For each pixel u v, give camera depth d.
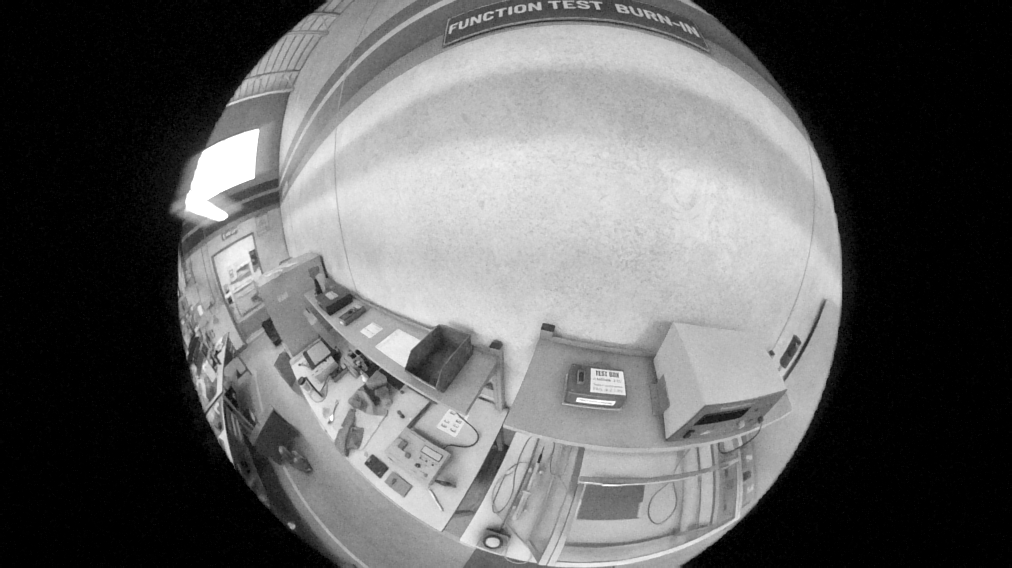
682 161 0.292
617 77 0.254
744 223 0.253
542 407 0.377
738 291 0.320
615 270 0.476
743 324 0.331
